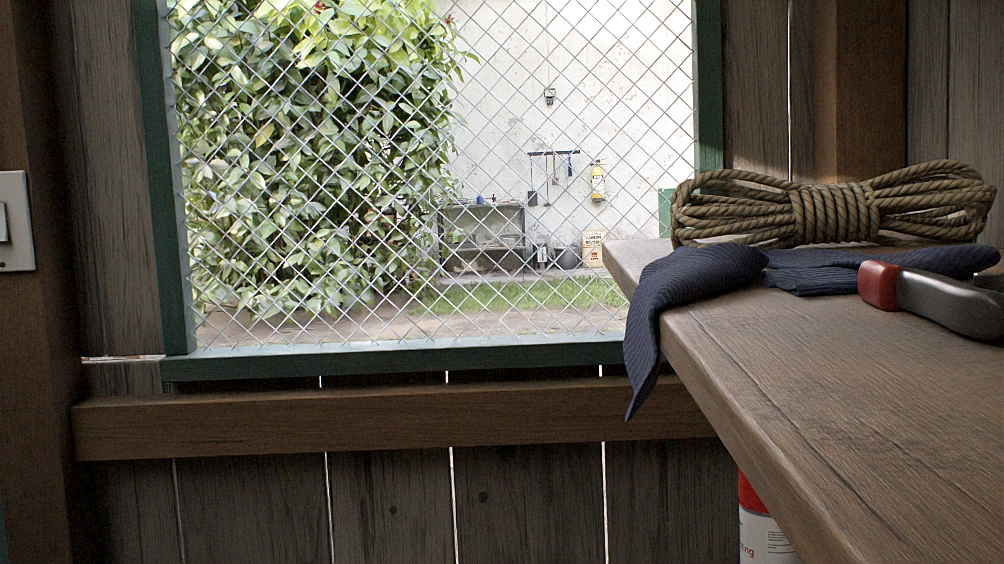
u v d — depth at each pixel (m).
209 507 1.241
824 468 0.277
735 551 1.232
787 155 1.165
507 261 11.067
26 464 1.155
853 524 0.236
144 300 1.207
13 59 1.093
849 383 0.370
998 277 0.459
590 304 8.289
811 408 0.338
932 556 0.216
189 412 1.173
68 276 1.191
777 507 0.290
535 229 11.011
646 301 0.577
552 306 8.340
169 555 1.251
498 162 10.922
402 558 1.244
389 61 9.095
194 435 1.177
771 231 0.790
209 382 1.219
